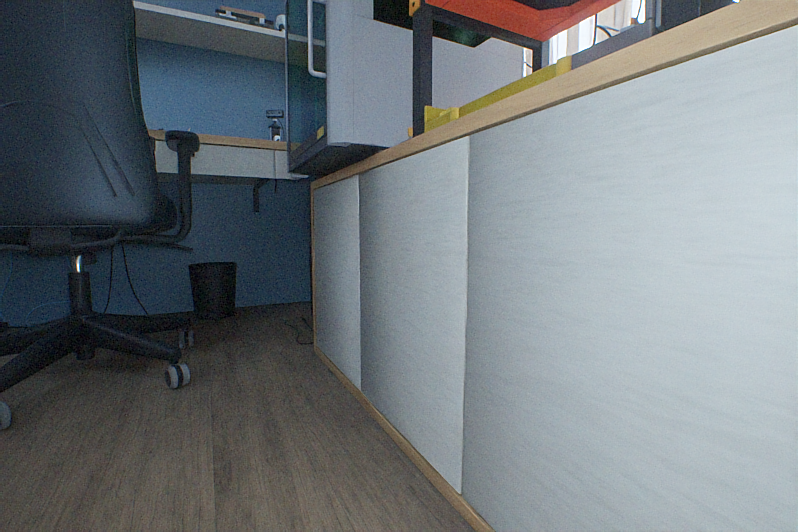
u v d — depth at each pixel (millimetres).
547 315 399
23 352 863
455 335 552
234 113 1947
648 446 307
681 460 284
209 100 1887
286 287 2150
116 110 876
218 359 1217
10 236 879
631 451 321
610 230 331
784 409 228
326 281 1142
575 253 365
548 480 405
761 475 239
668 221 288
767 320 235
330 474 646
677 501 287
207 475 638
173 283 1884
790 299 225
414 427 677
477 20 721
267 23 1759
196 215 1906
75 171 841
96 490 591
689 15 291
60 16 775
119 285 1776
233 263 1895
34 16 754
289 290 2160
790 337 225
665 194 289
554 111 379
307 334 1513
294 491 602
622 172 319
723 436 259
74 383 1009
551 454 400
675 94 278
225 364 1172
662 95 287
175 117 1825
